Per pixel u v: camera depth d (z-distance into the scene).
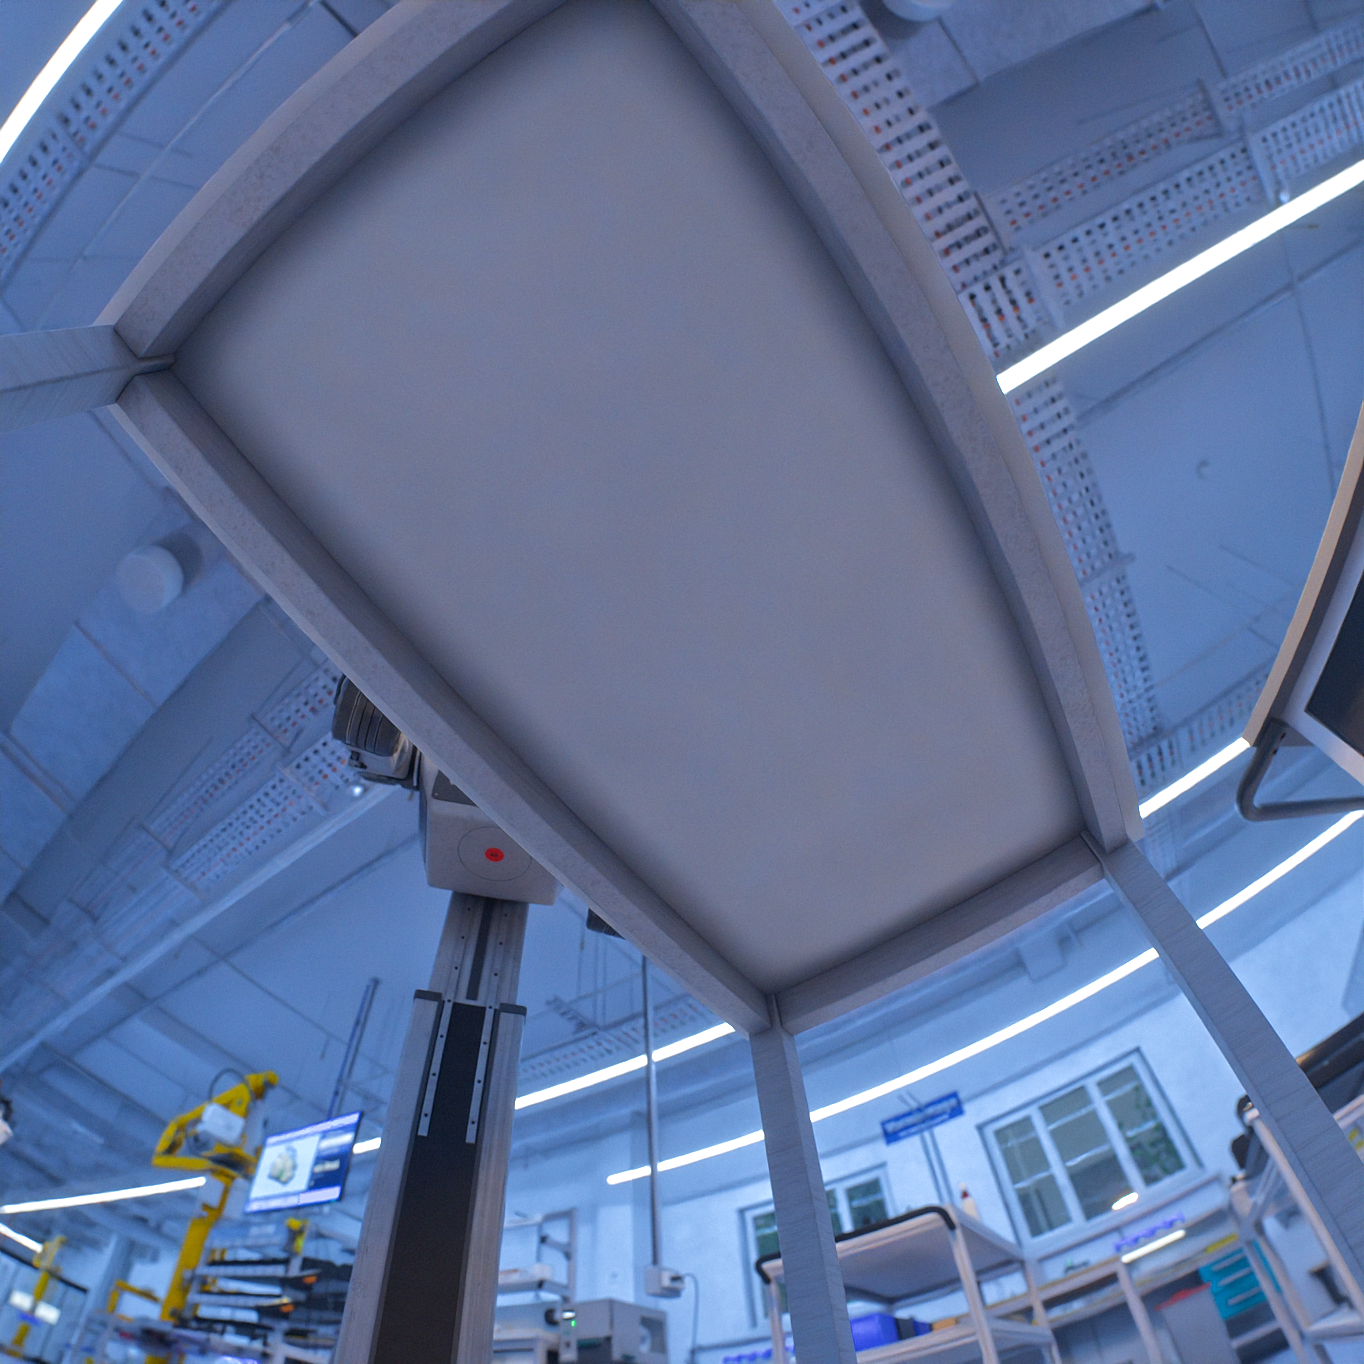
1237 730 5.175
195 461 0.435
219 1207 3.853
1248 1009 0.451
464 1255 0.597
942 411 0.438
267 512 0.476
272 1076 4.843
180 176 2.937
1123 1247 3.751
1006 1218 4.735
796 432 0.493
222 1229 3.354
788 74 0.362
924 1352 1.196
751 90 0.333
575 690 0.599
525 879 1.051
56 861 5.603
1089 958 6.122
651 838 0.686
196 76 2.640
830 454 0.502
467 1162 0.697
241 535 0.466
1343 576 0.615
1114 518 4.186
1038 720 0.631
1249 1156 1.508
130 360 0.386
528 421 0.485
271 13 2.513
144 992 6.678
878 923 0.767
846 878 0.726
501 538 0.529
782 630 0.576
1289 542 4.246
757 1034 0.789
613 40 0.349
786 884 0.726
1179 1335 2.047
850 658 0.590
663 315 0.449
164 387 0.425
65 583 4.172
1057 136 2.959
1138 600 4.505
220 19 2.482
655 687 0.600
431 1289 0.555
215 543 3.318
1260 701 0.733
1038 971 6.257
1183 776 3.773
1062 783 0.673
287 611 0.552
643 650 0.581
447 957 0.966
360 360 0.454
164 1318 2.990
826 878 0.724
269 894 5.754
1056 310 2.428
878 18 2.009
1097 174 2.248
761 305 0.446
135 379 0.400
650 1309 2.372
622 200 0.408
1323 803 0.787
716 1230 6.263
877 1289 1.929
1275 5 2.264
